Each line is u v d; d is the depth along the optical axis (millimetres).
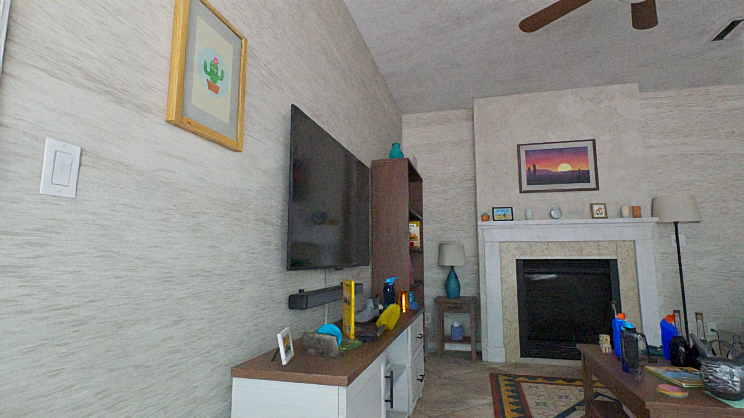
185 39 1135
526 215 3938
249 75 1516
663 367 1867
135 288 978
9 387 709
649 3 2194
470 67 3626
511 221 3900
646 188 3781
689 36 3122
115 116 939
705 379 1517
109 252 912
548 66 3608
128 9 985
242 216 1438
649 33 3080
